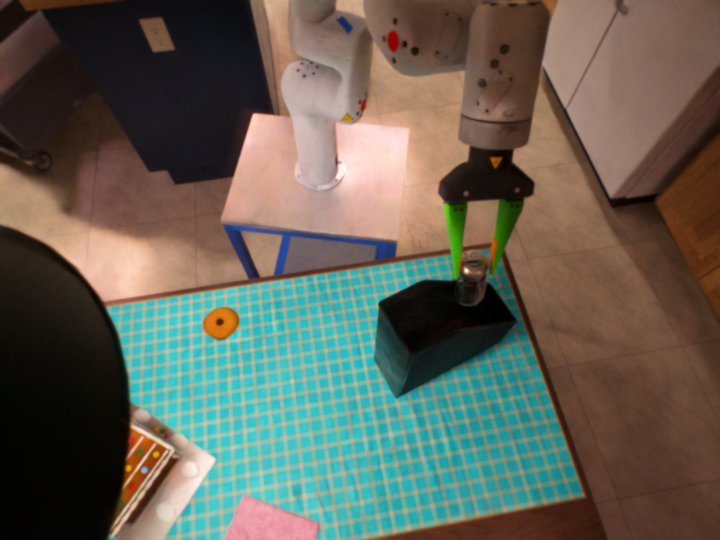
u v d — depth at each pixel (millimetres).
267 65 1897
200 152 1991
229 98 1768
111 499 259
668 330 1818
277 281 1092
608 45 1835
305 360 1007
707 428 1654
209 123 1859
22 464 219
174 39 1523
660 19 1562
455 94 2393
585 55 1988
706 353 1776
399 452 922
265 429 943
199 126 1864
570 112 2162
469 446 926
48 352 251
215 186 2142
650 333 1813
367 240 1119
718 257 1670
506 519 869
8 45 2050
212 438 936
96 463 252
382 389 978
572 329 1822
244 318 1051
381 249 1737
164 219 2063
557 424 944
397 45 488
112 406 274
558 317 1845
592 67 1954
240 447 928
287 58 2521
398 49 490
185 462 914
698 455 1614
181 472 906
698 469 1594
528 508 877
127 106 1723
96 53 1521
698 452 1619
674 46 1522
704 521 1524
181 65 1611
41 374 241
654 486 1572
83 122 2324
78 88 2176
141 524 866
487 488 892
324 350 1016
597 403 1695
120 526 796
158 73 1624
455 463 912
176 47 1549
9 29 1797
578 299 1879
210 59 1609
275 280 1093
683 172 1794
